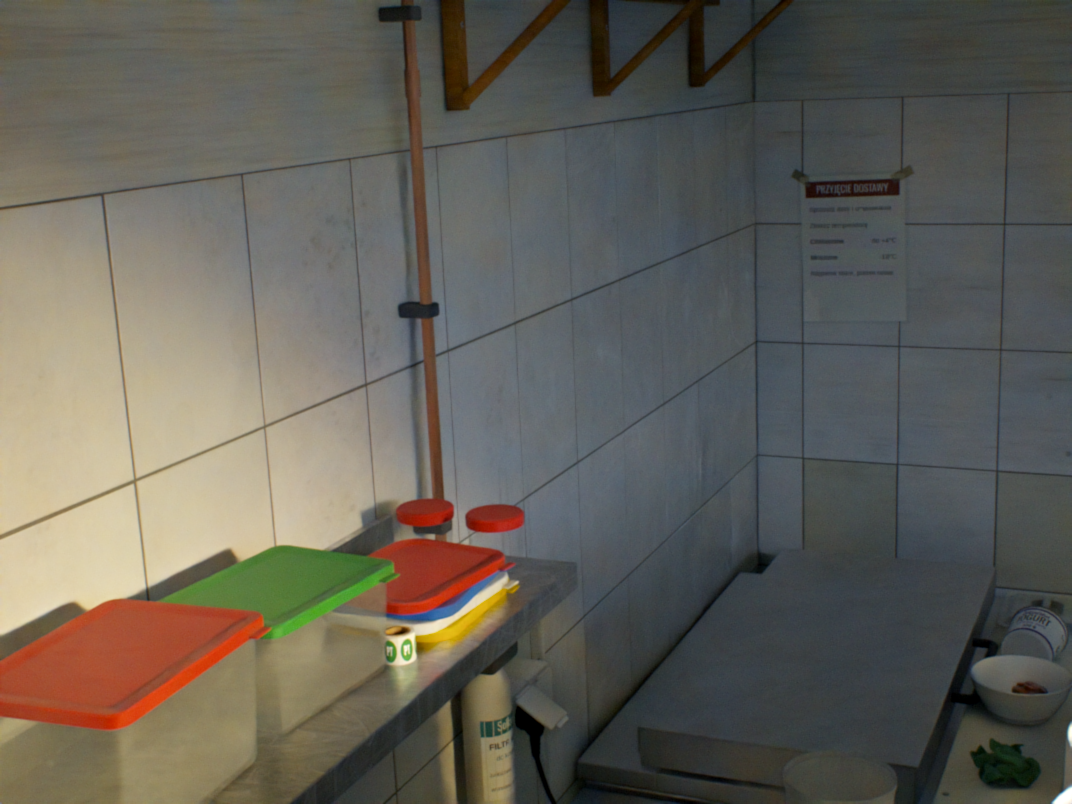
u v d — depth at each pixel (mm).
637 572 2508
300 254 1504
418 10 1613
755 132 3018
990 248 2887
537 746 1955
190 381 1348
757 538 3232
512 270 1977
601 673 2375
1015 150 2826
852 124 2937
